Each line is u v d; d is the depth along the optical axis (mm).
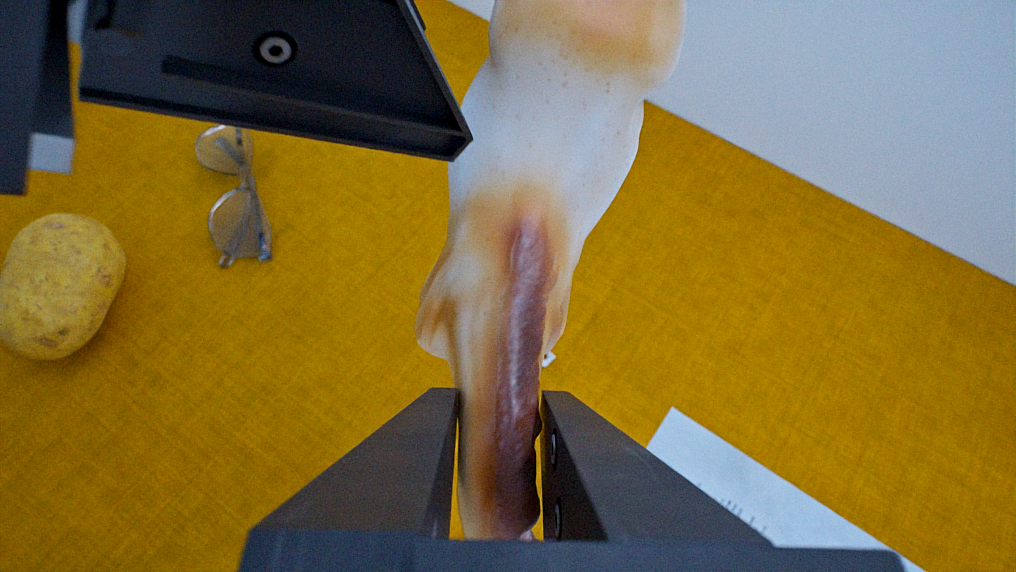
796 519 465
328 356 511
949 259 579
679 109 643
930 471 486
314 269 548
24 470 460
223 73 134
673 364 519
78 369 498
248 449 473
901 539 461
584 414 146
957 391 518
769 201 602
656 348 526
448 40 689
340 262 553
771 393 511
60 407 483
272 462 470
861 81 522
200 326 519
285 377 501
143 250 551
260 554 76
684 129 642
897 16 475
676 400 505
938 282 567
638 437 489
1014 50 448
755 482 476
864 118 542
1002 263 561
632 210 591
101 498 453
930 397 514
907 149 539
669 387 510
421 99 157
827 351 530
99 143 604
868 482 480
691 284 556
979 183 525
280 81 140
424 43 134
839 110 550
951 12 454
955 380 522
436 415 140
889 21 480
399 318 529
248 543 77
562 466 124
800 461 485
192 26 124
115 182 583
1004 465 490
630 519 85
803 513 467
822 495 474
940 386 519
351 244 562
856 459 488
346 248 560
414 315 531
